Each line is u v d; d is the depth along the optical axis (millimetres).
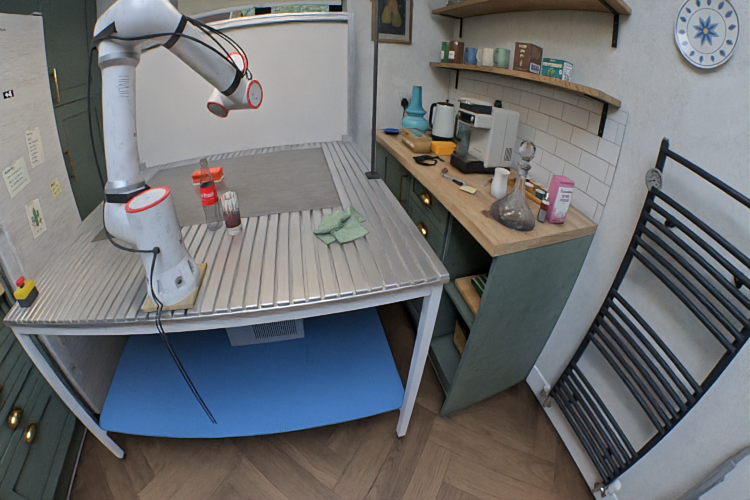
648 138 590
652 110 548
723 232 333
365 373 1178
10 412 387
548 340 1188
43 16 528
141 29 370
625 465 574
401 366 1469
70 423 725
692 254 414
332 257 735
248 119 1534
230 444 1058
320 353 1259
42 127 672
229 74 624
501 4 1040
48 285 537
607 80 713
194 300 567
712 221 372
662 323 571
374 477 997
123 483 748
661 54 449
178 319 547
